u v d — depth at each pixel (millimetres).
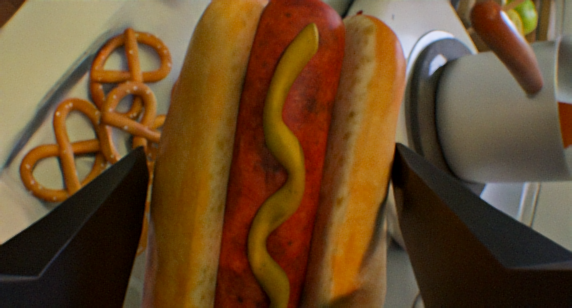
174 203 110
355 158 108
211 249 111
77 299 84
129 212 109
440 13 535
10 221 278
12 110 283
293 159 103
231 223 113
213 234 110
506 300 75
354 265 112
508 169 442
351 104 111
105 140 304
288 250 111
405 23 481
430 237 104
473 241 86
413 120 463
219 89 106
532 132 403
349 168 109
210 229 109
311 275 117
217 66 105
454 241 93
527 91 372
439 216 99
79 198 95
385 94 108
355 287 113
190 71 111
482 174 469
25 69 290
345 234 109
